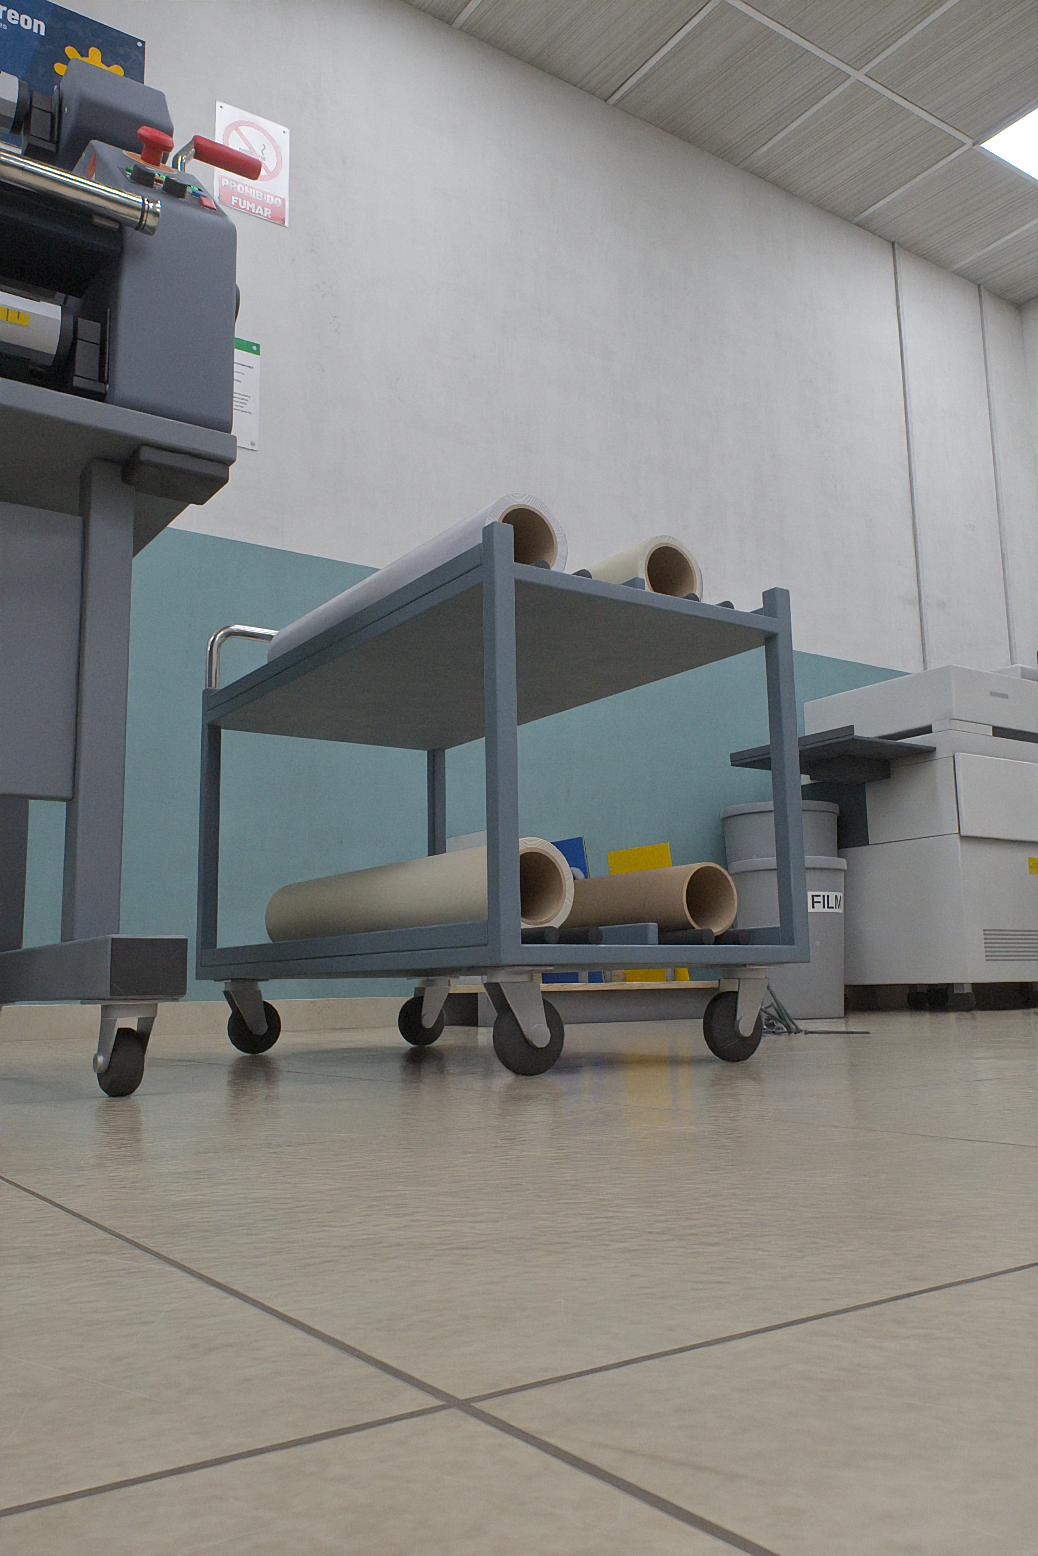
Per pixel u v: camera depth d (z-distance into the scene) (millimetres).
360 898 1561
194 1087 1191
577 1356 294
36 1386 280
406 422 3481
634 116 4204
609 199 4076
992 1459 226
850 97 4136
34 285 1362
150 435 1241
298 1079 1273
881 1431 241
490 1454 233
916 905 3607
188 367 1287
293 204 3375
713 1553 191
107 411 1219
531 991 1256
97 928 1204
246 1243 436
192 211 1319
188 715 2990
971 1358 286
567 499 3780
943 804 3558
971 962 3458
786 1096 966
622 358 4002
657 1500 211
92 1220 488
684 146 4328
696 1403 259
